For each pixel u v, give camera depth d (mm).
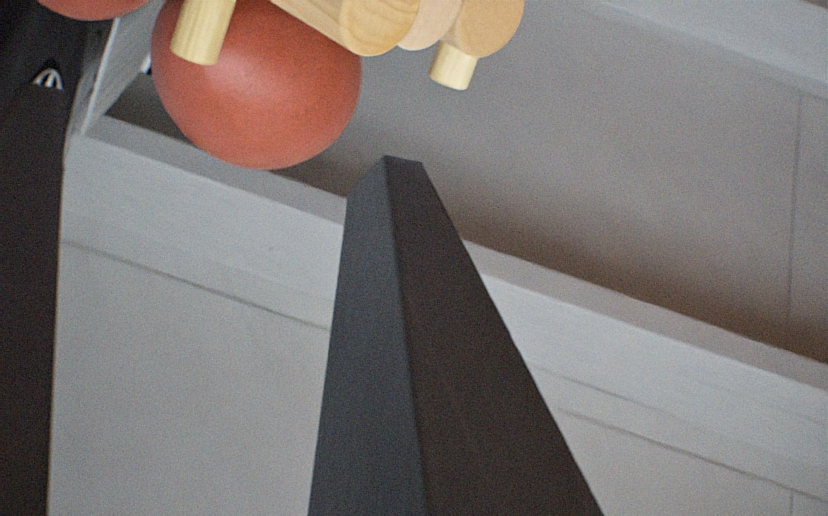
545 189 2758
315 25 404
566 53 2987
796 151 3008
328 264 2432
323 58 453
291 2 406
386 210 94
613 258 2704
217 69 437
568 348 2467
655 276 2705
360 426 92
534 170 2779
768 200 2896
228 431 2291
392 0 398
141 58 2308
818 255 2844
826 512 2501
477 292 92
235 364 2364
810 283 2796
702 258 2761
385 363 90
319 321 2462
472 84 2867
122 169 2364
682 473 2469
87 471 2192
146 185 2380
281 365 2385
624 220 2765
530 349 2488
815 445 2523
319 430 99
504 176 2750
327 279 2460
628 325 2400
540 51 2971
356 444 93
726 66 3092
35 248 82
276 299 2465
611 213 2767
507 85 2890
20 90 88
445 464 84
